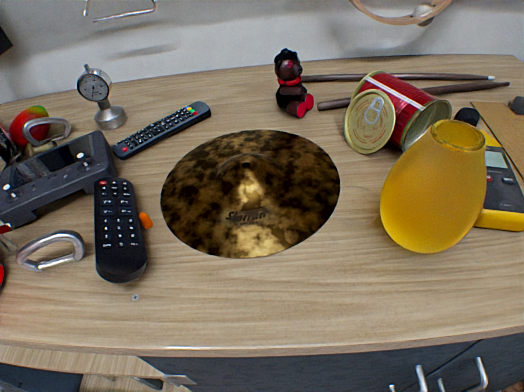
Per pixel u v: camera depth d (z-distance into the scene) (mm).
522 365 450
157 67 697
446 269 301
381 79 420
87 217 405
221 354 282
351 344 263
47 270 349
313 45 661
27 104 705
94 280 334
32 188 398
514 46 633
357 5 517
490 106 492
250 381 406
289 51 480
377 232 342
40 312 310
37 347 299
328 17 615
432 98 370
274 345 269
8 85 710
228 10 606
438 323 265
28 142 519
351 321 277
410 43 650
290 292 303
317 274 314
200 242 353
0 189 406
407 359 331
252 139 476
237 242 346
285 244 341
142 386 954
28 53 653
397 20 535
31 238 388
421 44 650
